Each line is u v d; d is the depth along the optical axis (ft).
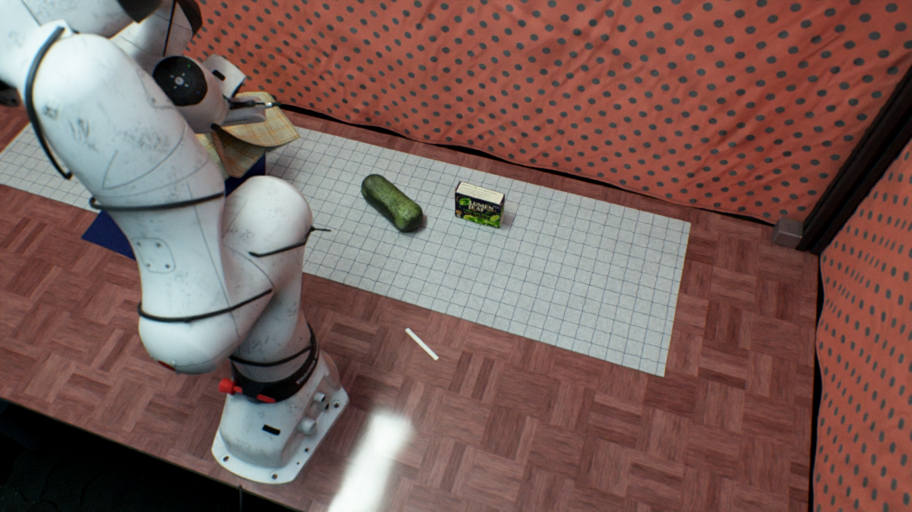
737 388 3.371
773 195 3.788
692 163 3.754
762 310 3.623
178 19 3.104
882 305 2.905
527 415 3.314
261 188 2.541
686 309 3.636
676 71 3.328
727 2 2.953
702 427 3.261
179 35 3.149
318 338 3.581
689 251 3.852
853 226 3.446
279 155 4.331
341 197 4.118
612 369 3.445
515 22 3.422
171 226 2.082
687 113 3.502
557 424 3.285
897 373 2.617
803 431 3.238
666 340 3.520
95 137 1.821
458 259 3.840
